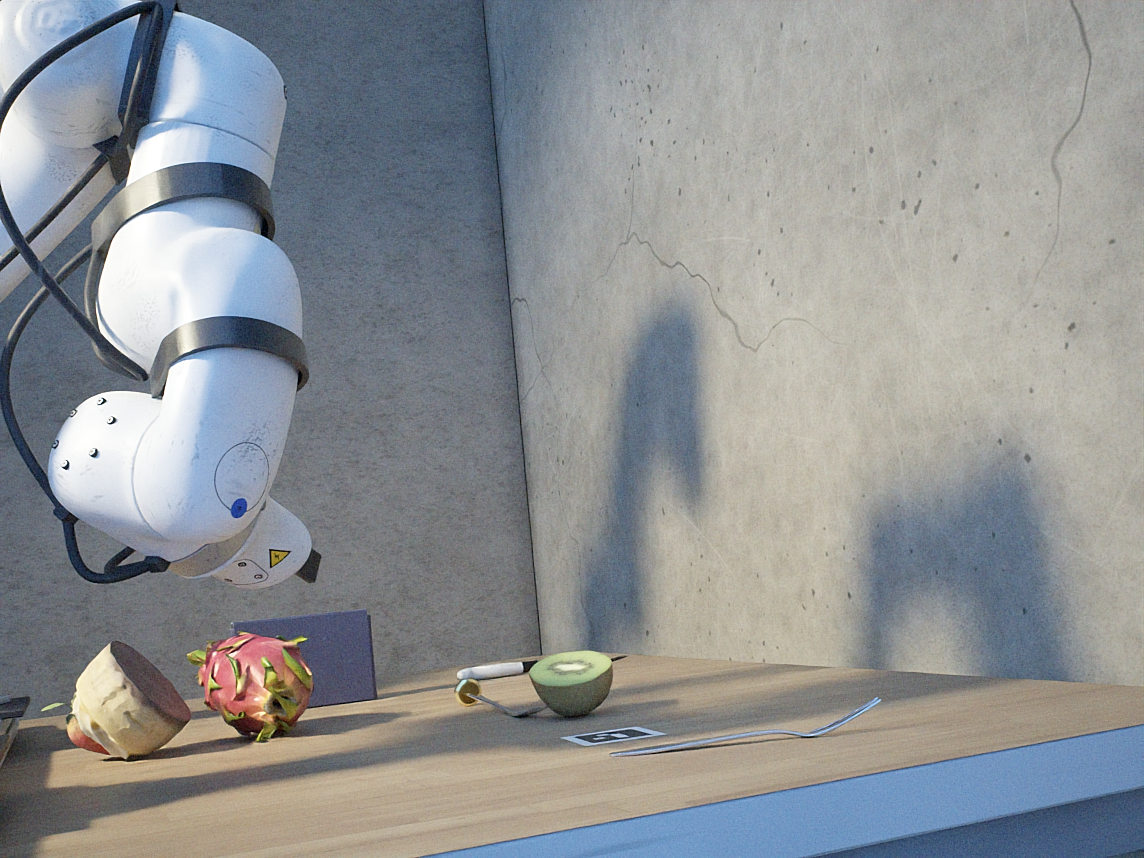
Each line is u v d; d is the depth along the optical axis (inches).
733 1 51.75
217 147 27.88
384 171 78.45
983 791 22.72
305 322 75.32
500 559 77.64
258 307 26.43
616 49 62.99
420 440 76.86
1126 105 32.77
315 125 77.25
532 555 78.49
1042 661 36.66
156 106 28.14
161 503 25.62
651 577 62.05
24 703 40.96
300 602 72.92
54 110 27.99
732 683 39.51
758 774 22.90
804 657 48.99
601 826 19.93
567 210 70.29
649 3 59.19
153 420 26.30
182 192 27.26
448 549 76.54
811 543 48.12
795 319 48.43
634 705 36.05
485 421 78.54
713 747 26.67
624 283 63.43
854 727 27.56
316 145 77.10
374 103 78.84
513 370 79.69
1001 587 38.17
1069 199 34.81
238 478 26.04
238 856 20.10
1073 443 35.10
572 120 68.95
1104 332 33.85
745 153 51.42
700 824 20.55
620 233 63.60
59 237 32.27
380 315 77.05
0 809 27.81
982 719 26.90
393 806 23.30
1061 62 34.84
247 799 25.81
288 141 76.50
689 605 58.24
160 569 28.25
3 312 69.33
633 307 62.54
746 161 51.38
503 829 20.18
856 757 23.69
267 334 26.29
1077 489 35.04
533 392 77.04
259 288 26.52
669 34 57.38
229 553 28.70
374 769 28.33
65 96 27.57
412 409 76.95
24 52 27.11
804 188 47.40
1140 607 33.13
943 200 39.85
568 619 73.22
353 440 75.37
